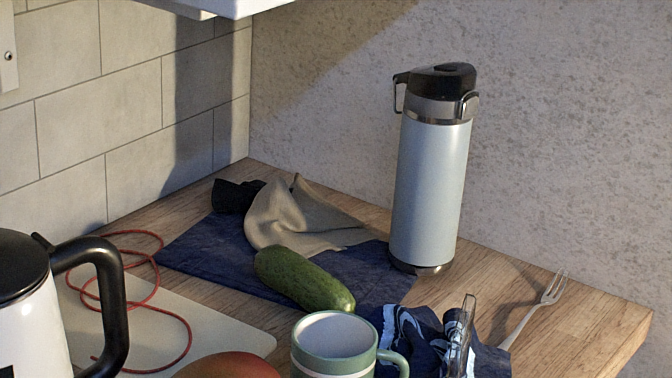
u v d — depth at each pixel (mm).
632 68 1109
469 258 1269
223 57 1380
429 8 1235
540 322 1151
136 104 1268
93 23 1167
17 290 758
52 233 1218
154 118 1303
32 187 1169
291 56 1389
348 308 1097
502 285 1217
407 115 1137
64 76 1156
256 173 1450
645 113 1118
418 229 1178
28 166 1154
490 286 1213
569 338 1126
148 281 1179
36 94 1131
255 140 1483
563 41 1146
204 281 1186
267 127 1460
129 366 1033
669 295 1174
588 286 1226
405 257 1201
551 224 1235
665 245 1156
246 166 1468
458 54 1232
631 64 1108
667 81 1091
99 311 1114
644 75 1104
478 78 1227
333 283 1107
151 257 1213
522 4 1161
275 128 1451
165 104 1313
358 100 1346
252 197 1320
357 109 1352
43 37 1114
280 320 1124
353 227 1320
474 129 1255
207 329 1098
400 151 1165
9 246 803
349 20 1311
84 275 1181
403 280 1206
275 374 908
